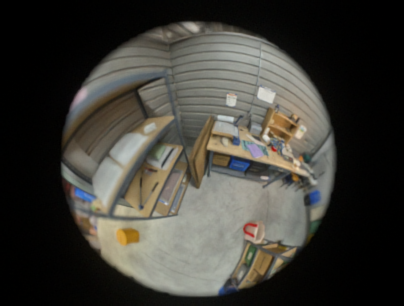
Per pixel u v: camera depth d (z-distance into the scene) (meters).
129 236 0.610
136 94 0.455
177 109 1.273
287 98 0.439
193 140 1.979
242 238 0.798
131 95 0.434
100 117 0.242
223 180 1.555
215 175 1.639
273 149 0.796
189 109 1.290
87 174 0.197
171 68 0.712
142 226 0.974
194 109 1.267
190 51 0.407
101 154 0.329
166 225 1.052
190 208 1.263
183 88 0.963
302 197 0.794
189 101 1.151
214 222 1.076
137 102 0.529
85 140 0.162
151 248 0.698
